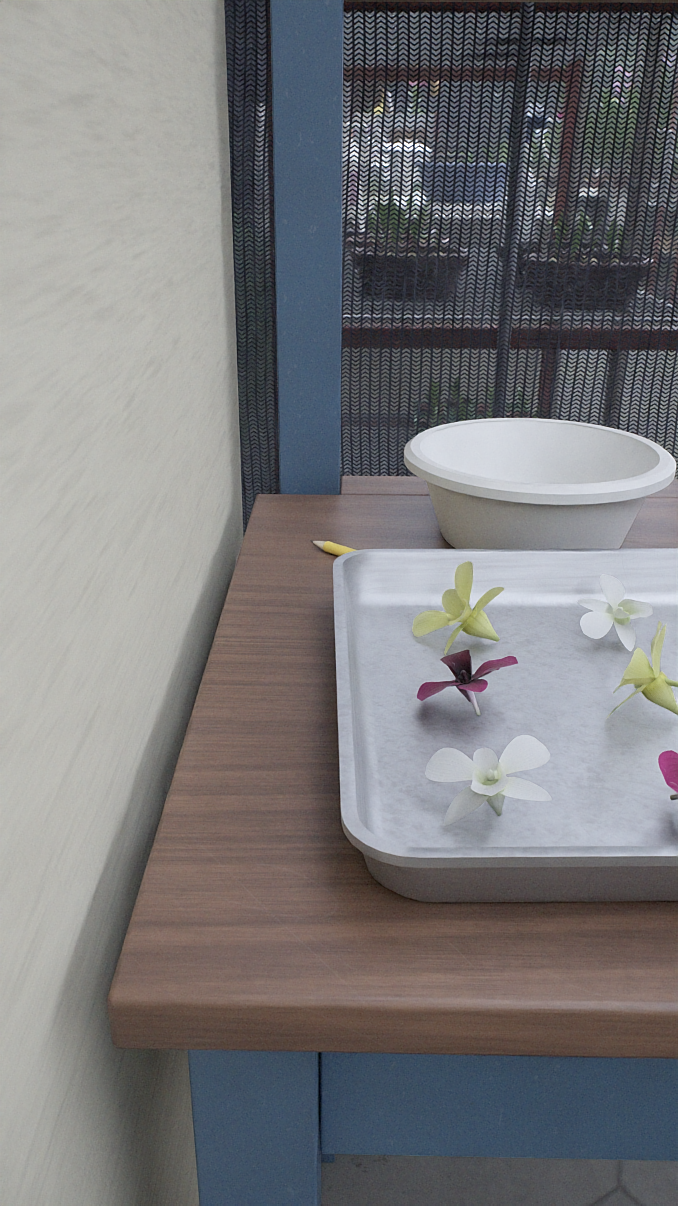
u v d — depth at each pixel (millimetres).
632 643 500
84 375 340
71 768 330
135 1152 439
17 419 273
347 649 441
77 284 331
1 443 261
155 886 342
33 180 284
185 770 407
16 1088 279
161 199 471
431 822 372
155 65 453
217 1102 352
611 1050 301
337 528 672
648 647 507
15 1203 280
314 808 383
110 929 388
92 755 357
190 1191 598
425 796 388
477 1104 368
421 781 397
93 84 347
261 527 673
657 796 388
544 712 447
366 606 547
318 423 723
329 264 678
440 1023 298
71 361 325
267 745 424
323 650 506
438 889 325
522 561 552
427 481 598
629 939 320
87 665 349
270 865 352
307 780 401
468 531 610
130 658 417
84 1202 354
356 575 547
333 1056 359
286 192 659
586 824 372
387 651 501
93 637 357
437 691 435
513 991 300
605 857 311
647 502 727
